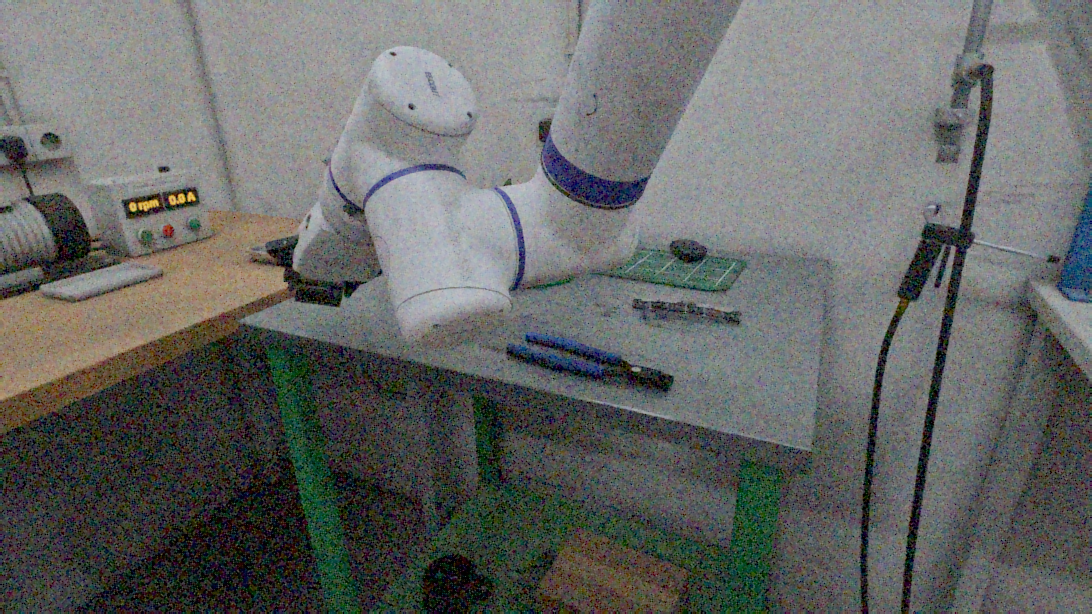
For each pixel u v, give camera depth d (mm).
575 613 1035
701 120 1014
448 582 1203
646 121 421
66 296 917
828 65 901
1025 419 890
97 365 713
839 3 867
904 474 1073
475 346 715
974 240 856
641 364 656
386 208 484
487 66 1162
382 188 488
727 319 759
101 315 860
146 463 1545
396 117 469
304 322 807
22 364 712
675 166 1063
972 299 925
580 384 618
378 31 1248
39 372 689
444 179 494
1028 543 1017
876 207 940
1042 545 1008
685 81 401
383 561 1554
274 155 1527
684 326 750
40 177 1248
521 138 1184
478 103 1200
